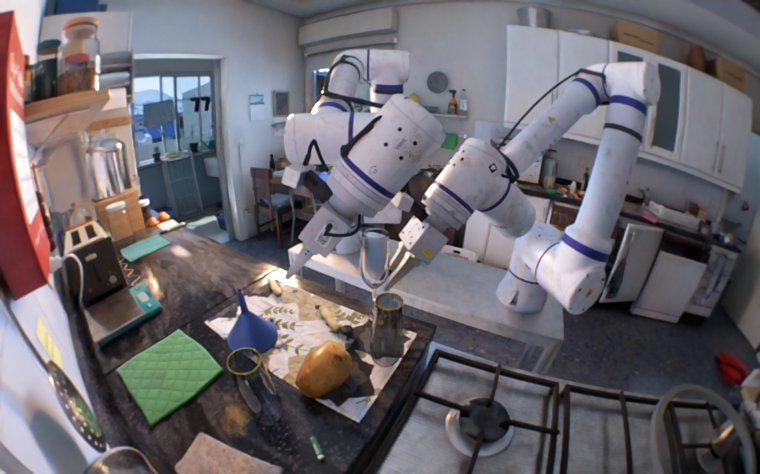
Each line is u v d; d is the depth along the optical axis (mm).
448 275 1094
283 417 372
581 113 588
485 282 1043
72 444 105
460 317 897
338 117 460
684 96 1105
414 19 2359
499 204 506
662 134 1359
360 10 2537
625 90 456
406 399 513
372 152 354
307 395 394
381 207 400
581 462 282
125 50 913
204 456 272
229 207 2945
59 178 796
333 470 295
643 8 1074
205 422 333
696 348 1144
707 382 821
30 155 393
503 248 2222
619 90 473
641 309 1653
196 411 348
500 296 927
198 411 349
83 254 477
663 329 1471
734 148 900
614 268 1601
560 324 781
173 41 1659
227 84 2344
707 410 214
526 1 1744
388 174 363
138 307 530
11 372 71
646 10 1074
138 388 347
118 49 872
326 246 402
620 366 1275
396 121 340
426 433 397
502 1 1876
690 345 1200
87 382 264
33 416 71
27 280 138
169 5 1453
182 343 480
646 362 1230
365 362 497
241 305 493
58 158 766
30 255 142
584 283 590
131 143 1156
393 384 450
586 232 602
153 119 2743
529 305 842
